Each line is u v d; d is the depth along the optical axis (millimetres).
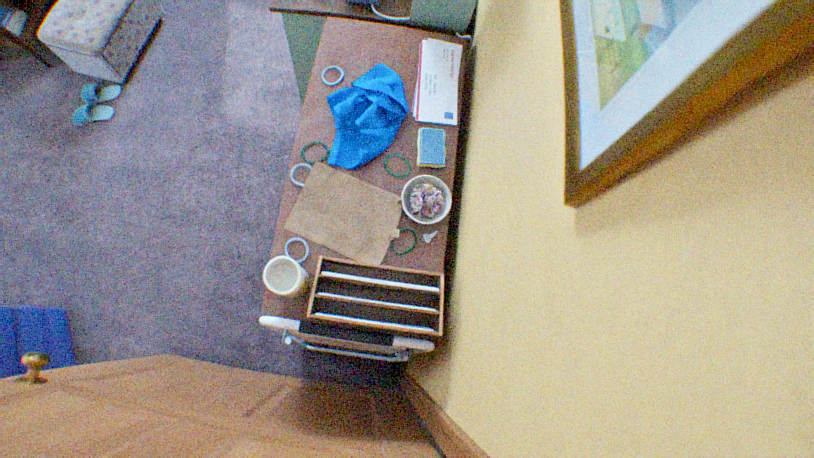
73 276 1652
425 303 999
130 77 1882
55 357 1436
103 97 1827
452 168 1083
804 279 156
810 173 160
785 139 174
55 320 1500
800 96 168
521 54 723
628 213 339
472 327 797
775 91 182
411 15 1178
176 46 1941
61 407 623
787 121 174
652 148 284
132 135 1822
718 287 215
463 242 1002
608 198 378
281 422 941
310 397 1288
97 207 1733
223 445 688
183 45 1945
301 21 1268
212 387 1162
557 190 504
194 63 1929
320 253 1007
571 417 367
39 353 739
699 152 249
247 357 1681
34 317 1371
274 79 1948
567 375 397
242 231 1788
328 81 1101
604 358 336
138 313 1661
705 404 203
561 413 389
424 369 1247
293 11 1197
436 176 1074
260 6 2031
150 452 543
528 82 667
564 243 463
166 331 1662
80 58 1608
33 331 1345
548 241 510
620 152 321
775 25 153
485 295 748
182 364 1437
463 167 1141
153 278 1702
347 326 978
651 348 274
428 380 1151
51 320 1474
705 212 238
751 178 197
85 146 1784
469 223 969
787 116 174
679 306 252
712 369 205
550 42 577
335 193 1039
